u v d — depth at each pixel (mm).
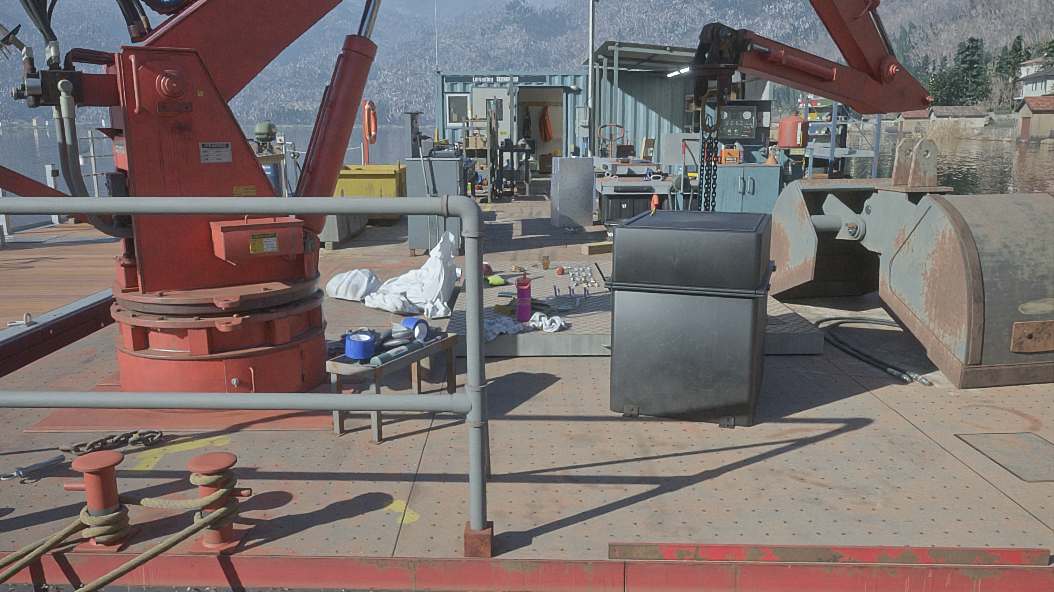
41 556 2359
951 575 2277
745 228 3294
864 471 2899
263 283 3672
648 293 3346
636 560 2310
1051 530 2475
